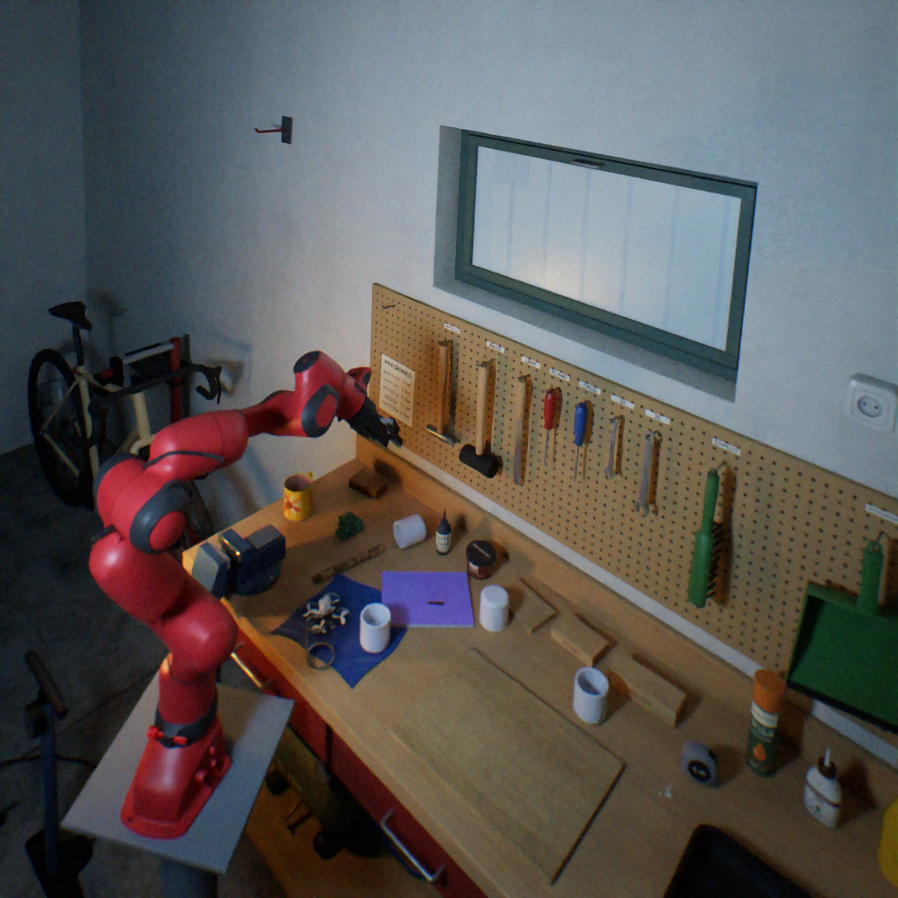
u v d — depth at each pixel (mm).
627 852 1348
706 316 1742
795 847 1368
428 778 1462
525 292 2092
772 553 1554
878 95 1369
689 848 1327
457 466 2175
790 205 1491
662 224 1801
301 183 2627
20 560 3143
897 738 1416
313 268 2617
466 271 2241
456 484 2206
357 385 1708
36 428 3511
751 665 1621
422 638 1788
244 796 1448
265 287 2839
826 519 1474
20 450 3902
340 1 2404
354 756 1571
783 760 1528
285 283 2744
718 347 1728
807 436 1502
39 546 3228
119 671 2644
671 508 1707
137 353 2992
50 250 3913
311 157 2575
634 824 1395
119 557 1293
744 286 1663
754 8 1510
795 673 1448
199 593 1462
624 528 1798
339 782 1925
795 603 1529
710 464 1633
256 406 1635
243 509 3084
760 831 1392
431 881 1373
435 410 2221
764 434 1562
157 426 3594
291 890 1871
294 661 1710
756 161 1530
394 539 2118
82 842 2092
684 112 1629
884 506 1400
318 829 2012
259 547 1939
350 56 2391
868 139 1386
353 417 1706
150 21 3324
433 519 2208
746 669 1629
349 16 2379
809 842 1377
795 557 1522
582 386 1850
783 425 1534
